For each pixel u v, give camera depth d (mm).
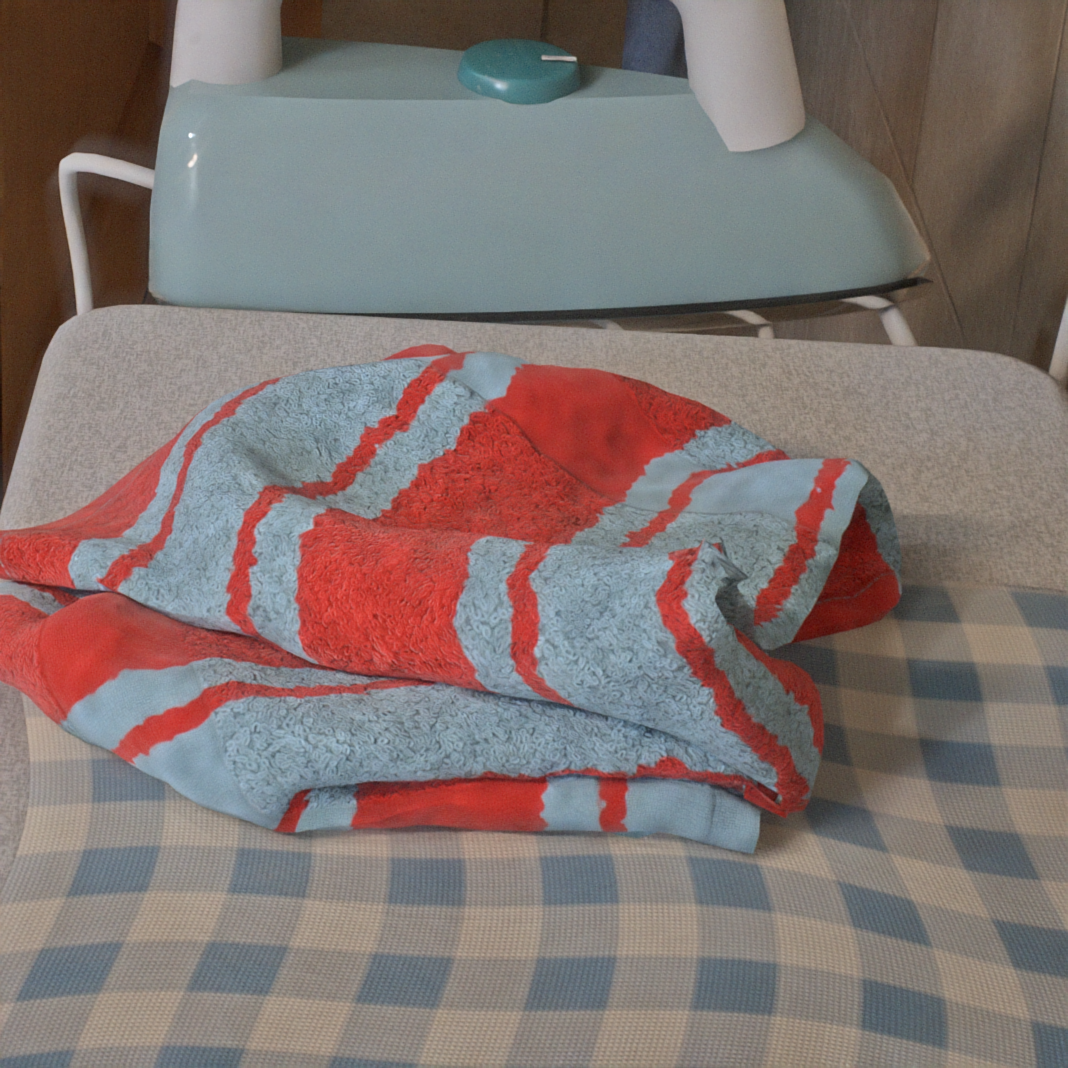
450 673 676
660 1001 634
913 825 696
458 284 953
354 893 664
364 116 945
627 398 812
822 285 981
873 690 748
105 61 1693
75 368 891
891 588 780
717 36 944
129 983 632
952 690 749
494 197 946
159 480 783
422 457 780
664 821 678
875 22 1566
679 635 643
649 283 964
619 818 677
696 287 968
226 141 939
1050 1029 631
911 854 686
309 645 696
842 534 792
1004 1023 632
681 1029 626
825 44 1741
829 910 665
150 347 906
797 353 921
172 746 681
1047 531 826
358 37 2048
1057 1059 622
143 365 895
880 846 688
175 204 939
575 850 682
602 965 644
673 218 959
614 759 675
